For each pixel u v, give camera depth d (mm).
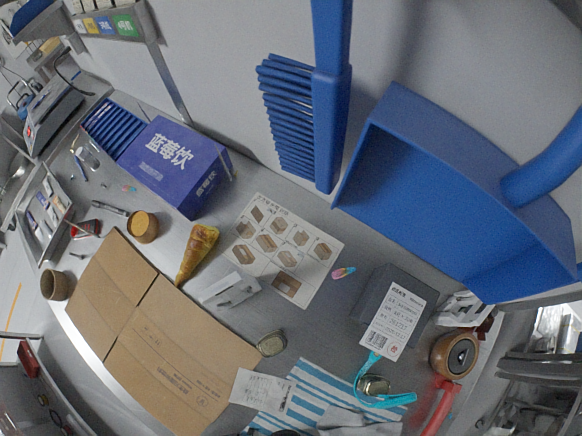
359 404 334
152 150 467
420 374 348
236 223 479
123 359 357
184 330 391
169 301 412
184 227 478
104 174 538
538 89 96
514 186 102
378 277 375
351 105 253
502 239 188
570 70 60
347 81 159
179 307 408
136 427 816
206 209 493
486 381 861
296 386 355
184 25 268
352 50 191
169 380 348
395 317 333
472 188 180
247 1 194
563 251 94
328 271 439
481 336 338
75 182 533
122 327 385
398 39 155
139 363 358
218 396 340
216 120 478
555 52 63
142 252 457
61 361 926
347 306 413
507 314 1022
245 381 354
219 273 441
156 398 329
